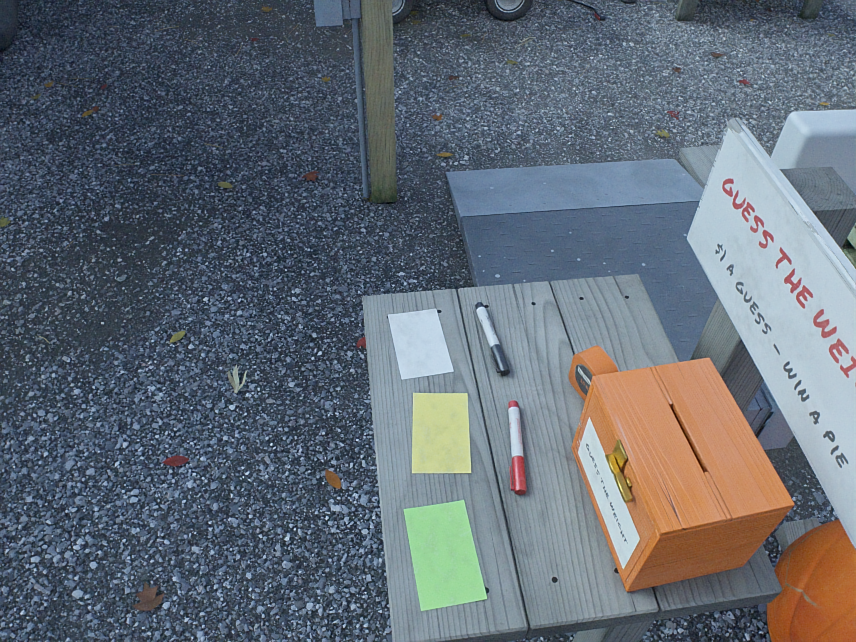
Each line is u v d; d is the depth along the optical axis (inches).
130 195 98.86
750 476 28.57
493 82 121.10
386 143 90.64
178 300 84.66
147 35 132.75
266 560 63.09
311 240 92.62
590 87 120.98
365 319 42.52
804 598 48.87
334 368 78.23
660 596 31.25
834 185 35.42
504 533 33.27
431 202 98.49
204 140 108.37
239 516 65.97
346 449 71.17
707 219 42.30
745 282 38.65
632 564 30.20
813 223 32.67
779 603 50.83
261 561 62.79
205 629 58.80
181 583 61.41
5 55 127.53
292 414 73.96
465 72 123.78
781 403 36.09
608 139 110.03
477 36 133.44
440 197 99.29
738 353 42.28
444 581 31.63
